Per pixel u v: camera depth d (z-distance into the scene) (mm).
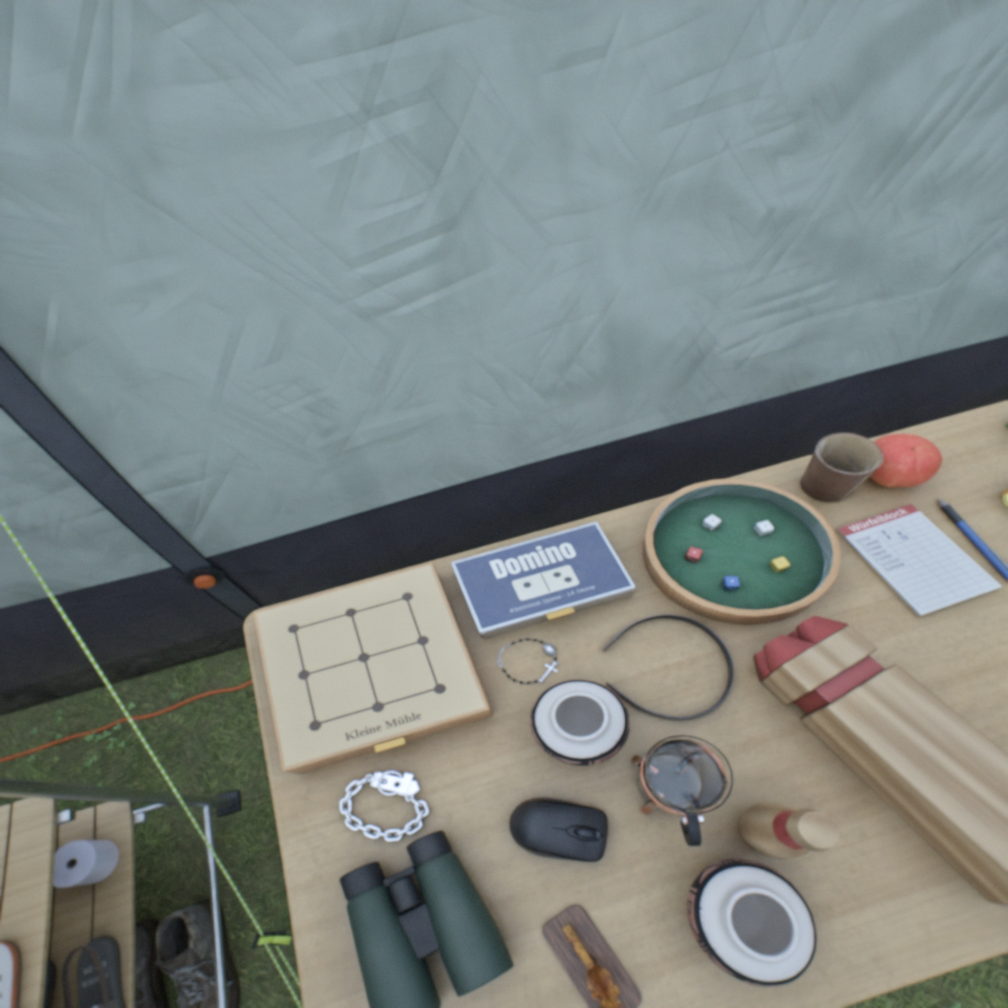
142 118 713
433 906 594
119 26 674
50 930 968
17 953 799
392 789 690
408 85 757
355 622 768
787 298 1105
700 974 586
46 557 1079
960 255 1132
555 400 1136
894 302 1178
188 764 1392
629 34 787
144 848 1304
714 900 550
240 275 831
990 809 567
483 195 853
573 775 689
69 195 735
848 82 884
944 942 587
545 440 1211
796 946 516
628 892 624
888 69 887
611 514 877
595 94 815
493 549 861
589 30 774
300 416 995
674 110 849
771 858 631
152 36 683
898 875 616
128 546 1102
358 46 726
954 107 938
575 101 814
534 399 1117
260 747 1399
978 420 918
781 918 588
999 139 984
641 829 654
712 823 652
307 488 1115
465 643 775
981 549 795
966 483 859
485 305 954
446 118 786
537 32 762
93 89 692
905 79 900
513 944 609
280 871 1258
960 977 1093
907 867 619
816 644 663
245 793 1347
